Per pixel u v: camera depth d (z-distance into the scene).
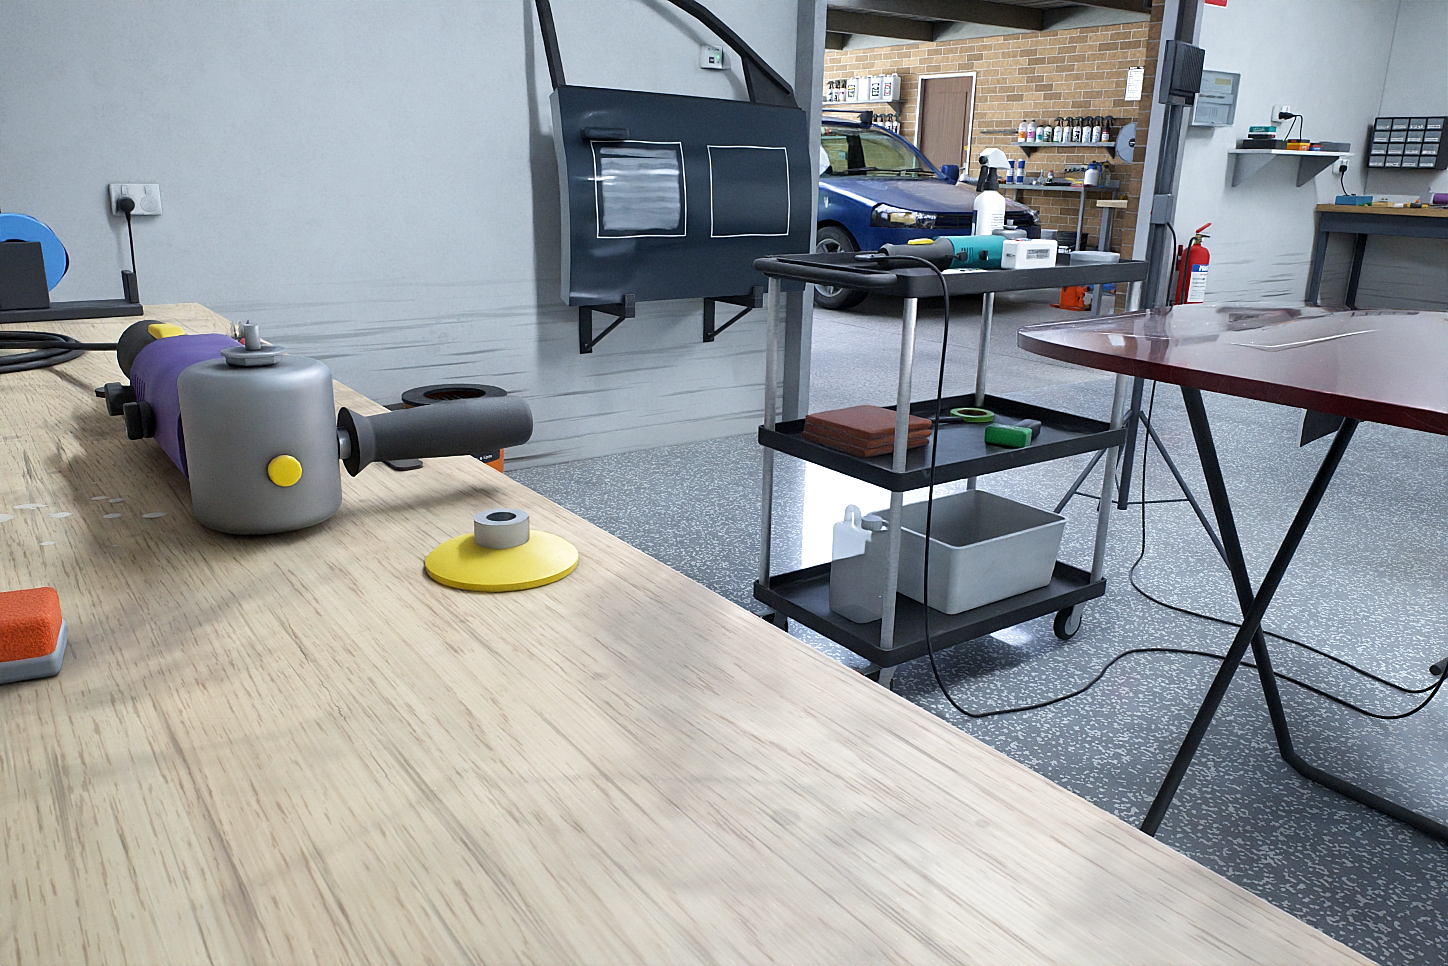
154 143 3.036
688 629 0.473
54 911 0.291
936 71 12.176
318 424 0.567
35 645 0.413
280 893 0.300
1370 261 7.046
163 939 0.282
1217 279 6.284
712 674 0.432
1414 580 3.053
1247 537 3.381
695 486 3.787
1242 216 6.272
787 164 3.938
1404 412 1.058
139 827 0.328
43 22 2.824
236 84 3.117
